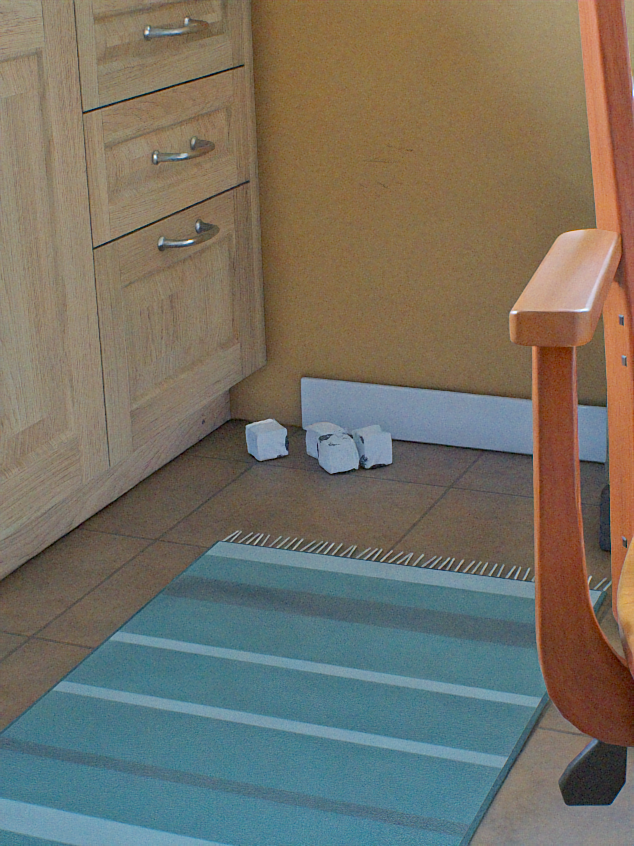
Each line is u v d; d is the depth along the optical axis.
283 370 2.620
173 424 2.355
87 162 2.074
